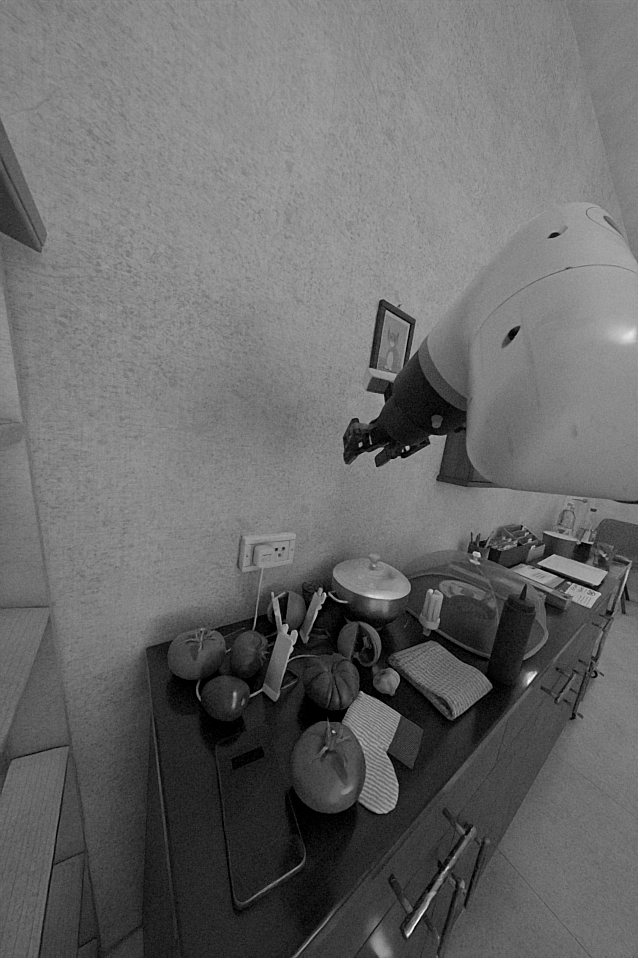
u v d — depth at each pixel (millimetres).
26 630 343
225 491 568
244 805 323
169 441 491
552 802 1120
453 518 1149
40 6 322
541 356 141
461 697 500
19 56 321
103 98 364
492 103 781
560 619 860
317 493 708
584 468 142
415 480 940
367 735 421
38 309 370
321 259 584
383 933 398
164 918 383
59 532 430
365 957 375
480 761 517
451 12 642
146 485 484
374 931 374
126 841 602
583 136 1116
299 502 681
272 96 473
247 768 359
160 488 498
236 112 449
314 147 529
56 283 374
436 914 569
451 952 746
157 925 439
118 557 482
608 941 801
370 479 811
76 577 454
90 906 537
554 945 781
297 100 496
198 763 365
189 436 508
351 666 481
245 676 480
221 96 434
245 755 373
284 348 578
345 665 479
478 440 165
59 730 436
